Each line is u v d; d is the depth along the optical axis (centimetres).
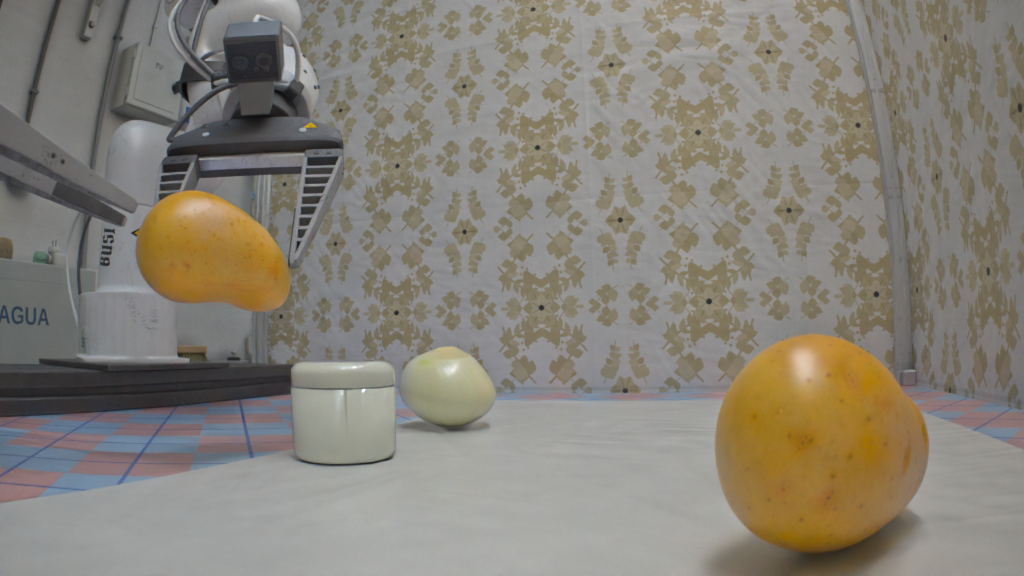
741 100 72.8
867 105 67.2
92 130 137.8
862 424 13.0
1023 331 33.0
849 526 13.2
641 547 18.3
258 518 21.1
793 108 70.5
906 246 63.3
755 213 71.6
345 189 91.1
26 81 111.4
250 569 15.8
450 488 27.1
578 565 17.0
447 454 35.8
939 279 52.5
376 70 90.9
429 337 84.8
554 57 81.4
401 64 89.4
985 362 40.4
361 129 90.9
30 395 40.9
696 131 74.6
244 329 203.3
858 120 67.6
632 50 77.9
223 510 21.7
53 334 110.1
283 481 27.6
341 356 89.4
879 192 66.4
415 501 24.8
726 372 71.7
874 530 14.1
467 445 39.0
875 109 65.1
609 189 77.9
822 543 13.7
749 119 72.4
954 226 47.2
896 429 13.3
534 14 82.8
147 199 59.5
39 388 41.6
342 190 91.2
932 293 54.8
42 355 106.3
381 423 33.1
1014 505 15.1
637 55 77.6
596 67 79.4
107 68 140.2
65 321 113.9
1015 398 33.9
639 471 29.7
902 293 63.6
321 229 92.1
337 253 90.8
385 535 20.0
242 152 41.2
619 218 77.2
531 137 81.8
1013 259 34.5
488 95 84.3
